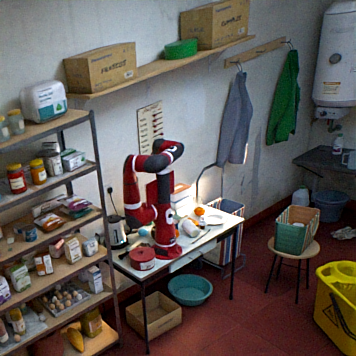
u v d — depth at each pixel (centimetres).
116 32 235.7
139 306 307.0
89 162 221.7
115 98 252.9
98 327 289.0
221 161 314.6
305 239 258.9
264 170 356.7
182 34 253.2
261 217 383.1
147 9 239.7
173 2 246.4
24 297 228.8
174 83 270.8
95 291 264.2
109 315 321.3
